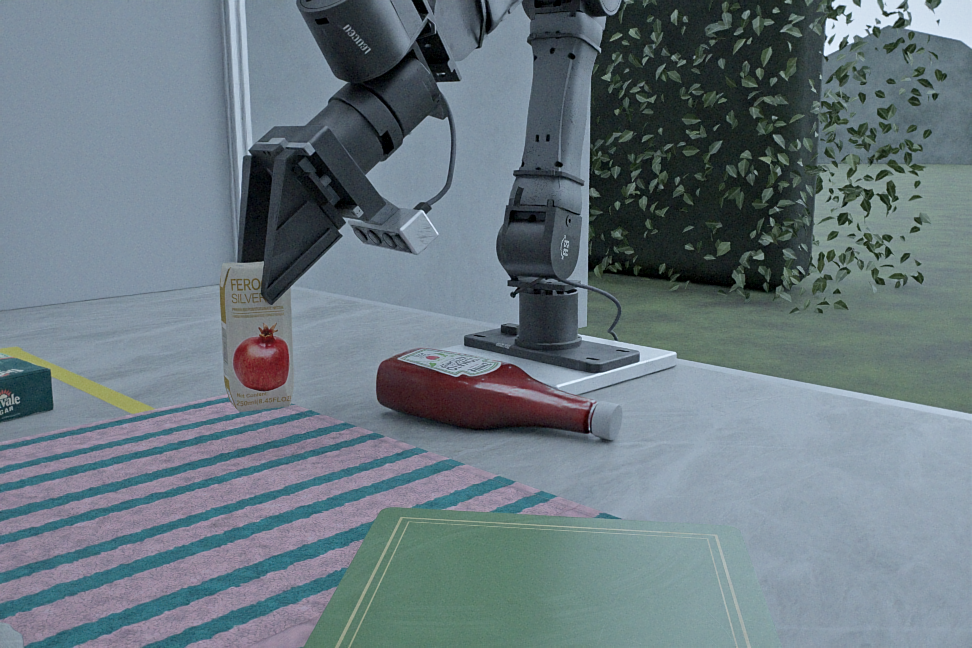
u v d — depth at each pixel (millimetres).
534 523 552
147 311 1311
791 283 5561
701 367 983
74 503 604
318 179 643
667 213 6465
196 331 1170
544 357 926
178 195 1483
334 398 861
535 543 525
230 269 650
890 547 541
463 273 4054
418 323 1214
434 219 3895
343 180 645
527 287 948
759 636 431
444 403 759
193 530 561
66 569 511
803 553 534
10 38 1282
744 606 458
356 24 634
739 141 6000
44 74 1319
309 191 666
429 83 705
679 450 712
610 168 6758
